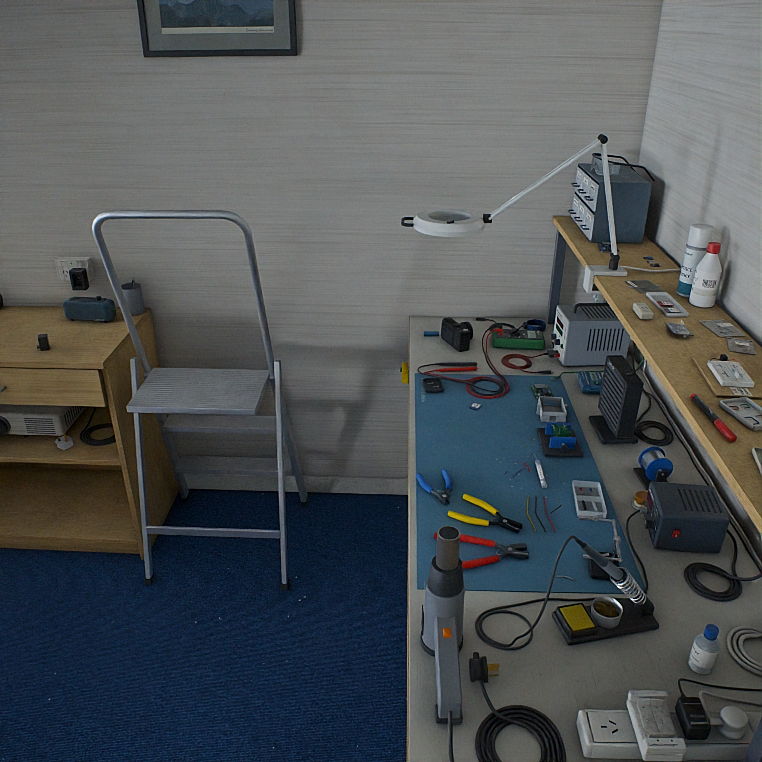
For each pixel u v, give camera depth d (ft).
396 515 8.718
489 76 6.744
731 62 4.990
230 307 7.998
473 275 7.702
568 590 4.165
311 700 6.348
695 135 5.640
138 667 6.652
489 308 7.876
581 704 3.472
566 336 6.643
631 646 3.794
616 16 6.445
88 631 7.037
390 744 5.957
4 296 8.044
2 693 6.356
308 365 8.306
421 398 6.239
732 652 3.719
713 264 4.914
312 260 7.697
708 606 4.047
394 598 7.478
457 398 6.240
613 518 4.760
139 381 7.694
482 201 7.318
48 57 6.809
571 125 6.923
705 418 3.665
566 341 6.660
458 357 6.990
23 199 7.496
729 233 5.025
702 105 5.502
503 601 4.098
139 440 7.223
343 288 7.836
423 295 7.836
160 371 7.214
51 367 6.772
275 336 8.147
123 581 7.675
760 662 3.682
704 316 4.904
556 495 4.990
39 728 6.044
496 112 6.898
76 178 7.369
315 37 6.644
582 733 3.236
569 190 7.225
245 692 6.418
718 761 3.182
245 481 9.092
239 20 6.563
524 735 3.321
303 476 9.026
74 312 7.562
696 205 5.615
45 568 7.838
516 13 6.474
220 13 6.540
